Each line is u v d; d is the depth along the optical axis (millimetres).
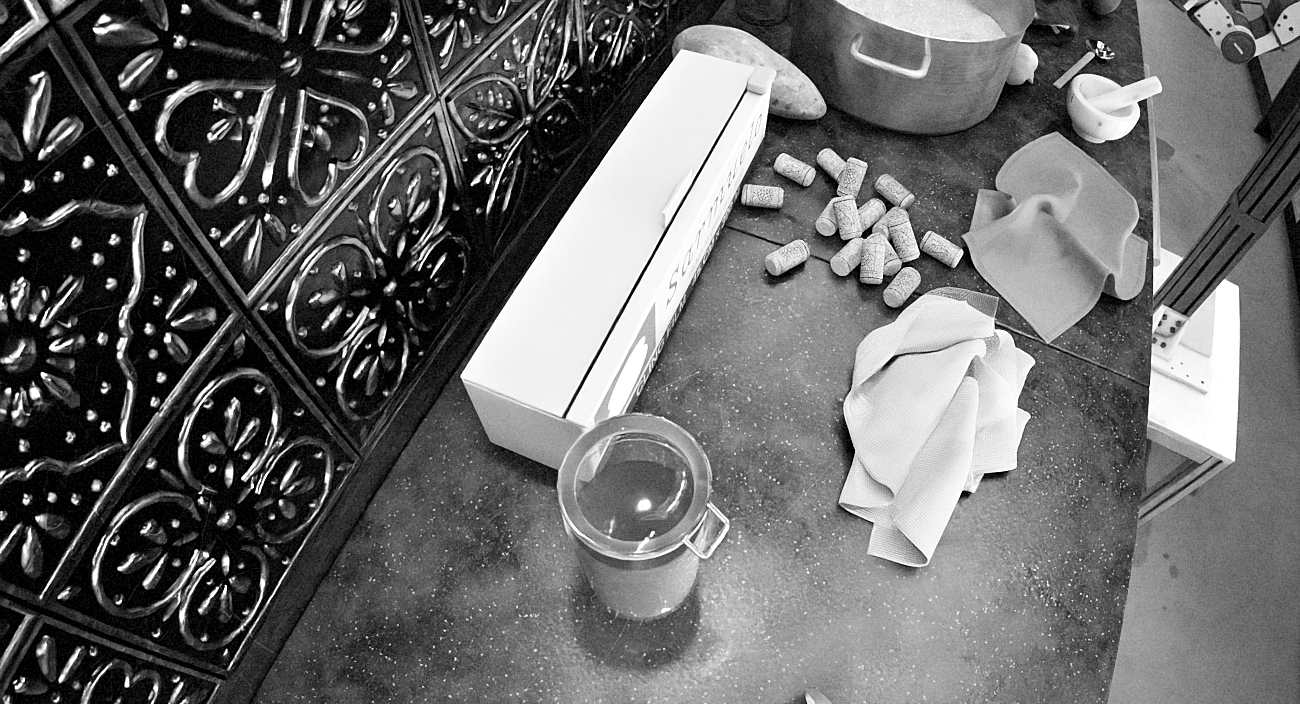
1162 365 1152
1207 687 1282
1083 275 714
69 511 311
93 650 343
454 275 618
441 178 544
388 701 519
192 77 301
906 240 720
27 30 209
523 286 585
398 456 630
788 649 543
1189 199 2055
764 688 528
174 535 396
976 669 529
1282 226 2014
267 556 495
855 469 605
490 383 538
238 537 457
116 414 328
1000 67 775
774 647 544
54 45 224
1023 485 611
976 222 772
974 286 727
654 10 799
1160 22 2661
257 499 466
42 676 309
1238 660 1306
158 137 294
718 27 823
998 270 734
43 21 214
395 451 622
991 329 636
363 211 473
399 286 548
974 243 721
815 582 571
